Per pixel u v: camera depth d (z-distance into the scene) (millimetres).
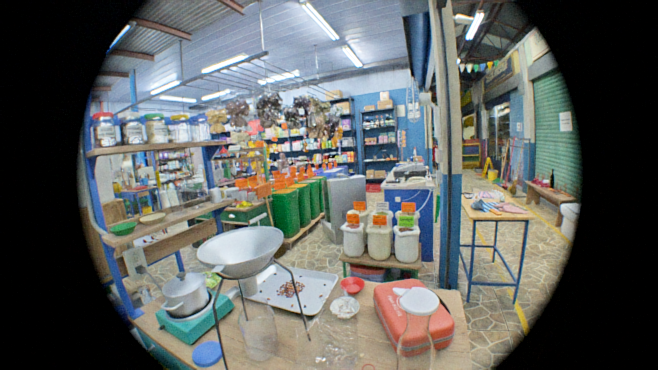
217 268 444
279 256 2821
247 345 625
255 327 701
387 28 3555
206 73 2997
